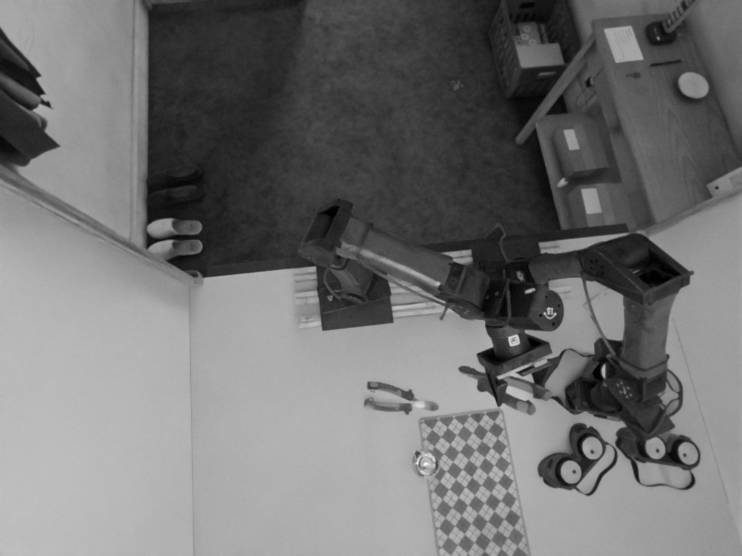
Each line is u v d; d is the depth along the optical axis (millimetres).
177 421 899
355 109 2213
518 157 2163
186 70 2251
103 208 1688
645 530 939
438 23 2361
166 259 1977
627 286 612
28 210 525
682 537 937
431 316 1048
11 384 470
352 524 930
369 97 2233
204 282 1058
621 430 987
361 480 952
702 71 1407
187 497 909
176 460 874
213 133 2161
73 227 612
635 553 927
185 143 2144
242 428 975
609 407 817
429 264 585
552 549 926
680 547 932
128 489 682
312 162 2132
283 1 2377
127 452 691
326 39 2319
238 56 2280
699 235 957
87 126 1638
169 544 803
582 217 1758
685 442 927
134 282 777
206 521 926
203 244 2013
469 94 2250
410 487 951
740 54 1312
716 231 914
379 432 979
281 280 1063
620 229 1120
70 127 1526
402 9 2380
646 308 613
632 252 635
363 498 943
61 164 1451
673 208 1281
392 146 2164
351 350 1024
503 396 657
